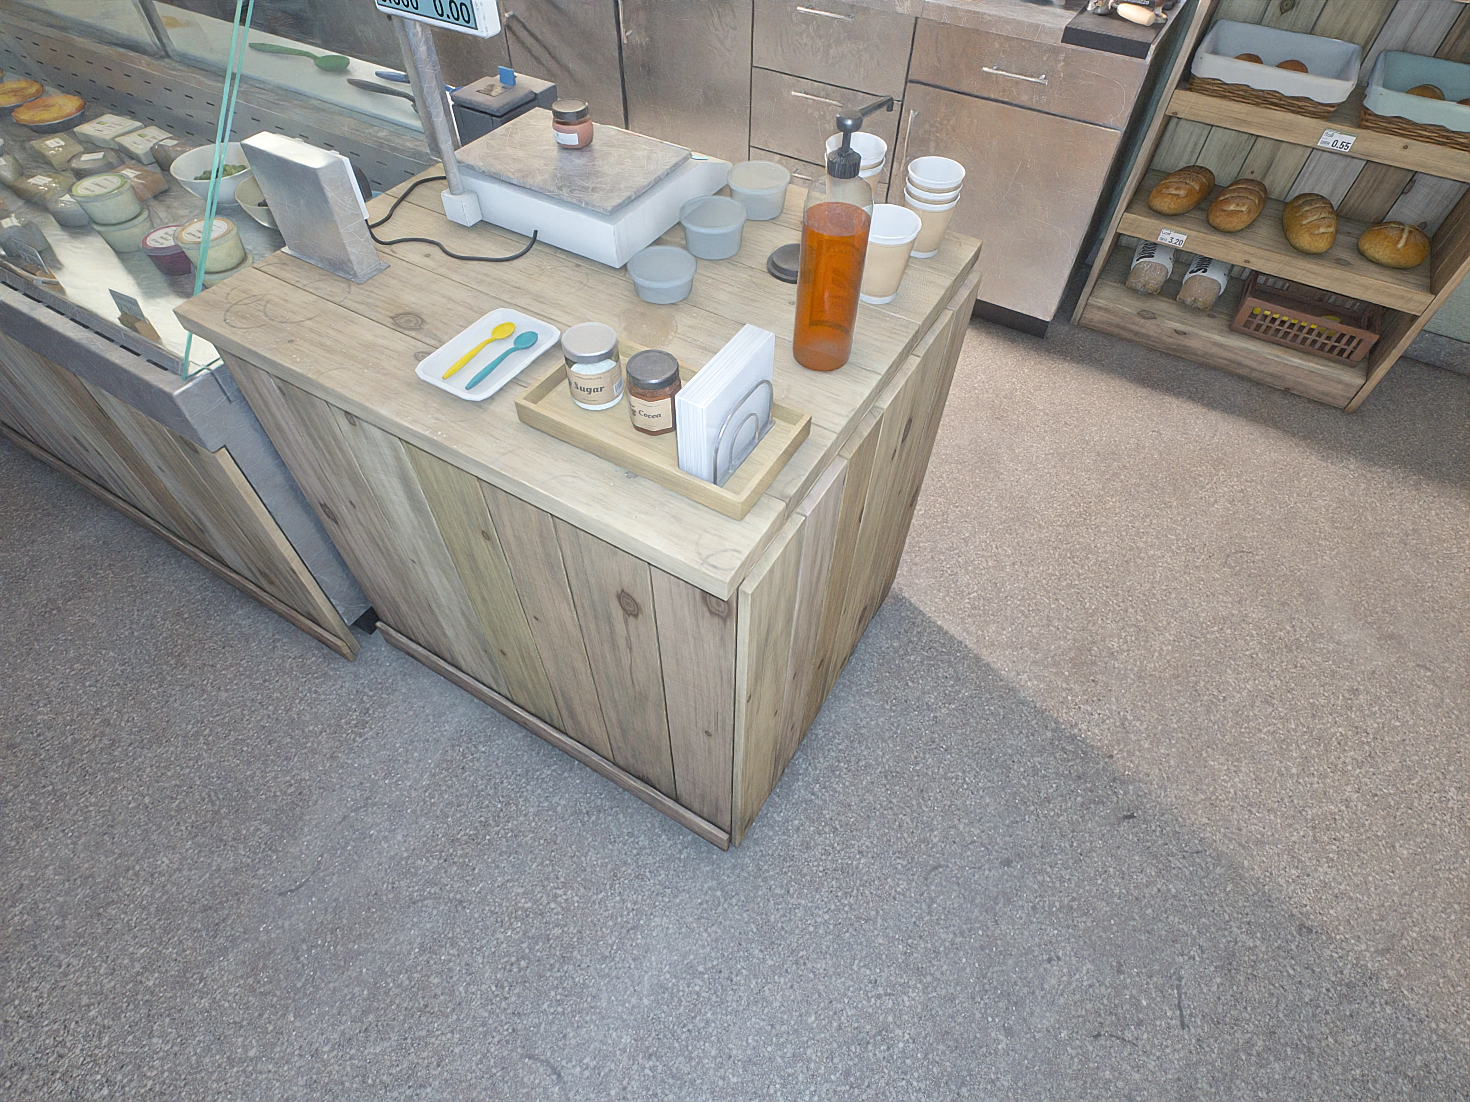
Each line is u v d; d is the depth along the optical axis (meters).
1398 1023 1.340
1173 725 1.693
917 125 2.237
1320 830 1.551
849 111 0.815
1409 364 2.516
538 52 2.729
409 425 0.955
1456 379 2.471
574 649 1.238
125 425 1.458
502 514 1.039
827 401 0.993
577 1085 1.271
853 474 1.032
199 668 1.751
